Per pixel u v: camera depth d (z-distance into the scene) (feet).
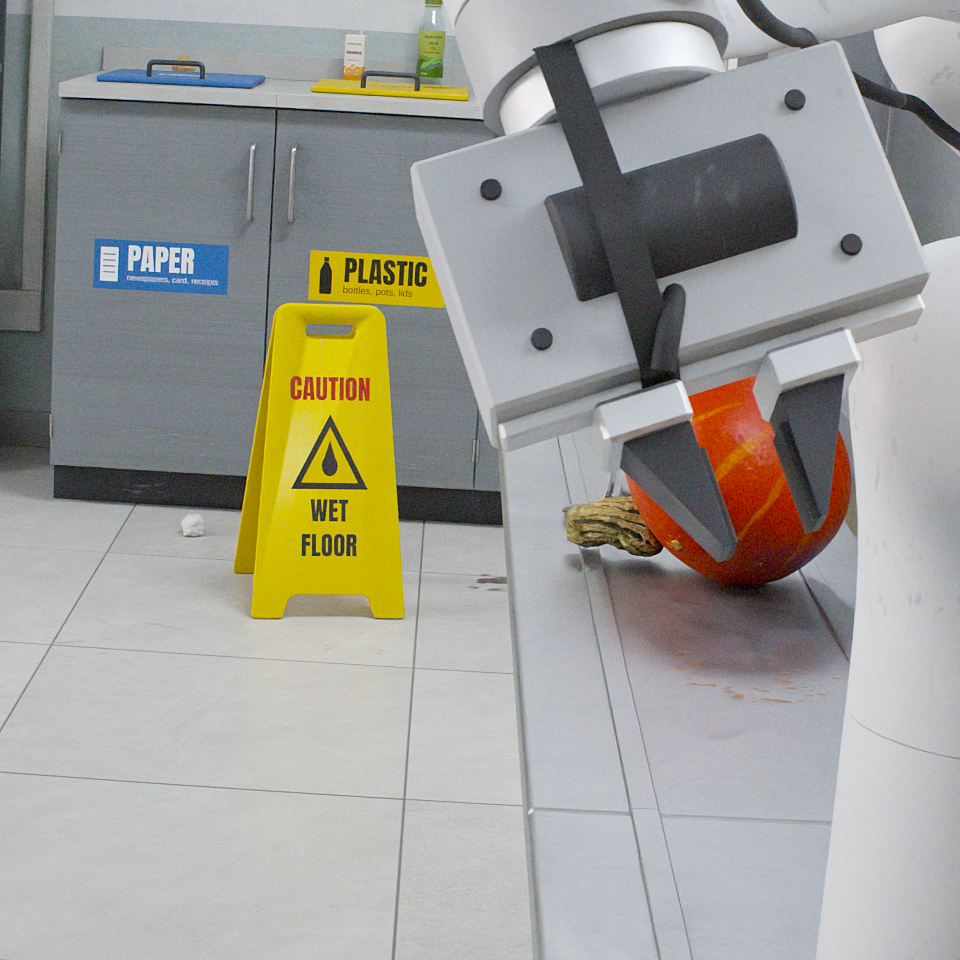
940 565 2.266
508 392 1.970
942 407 2.232
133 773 11.215
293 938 9.432
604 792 3.570
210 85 16.112
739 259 1.999
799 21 2.657
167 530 16.003
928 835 2.309
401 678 13.047
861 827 2.375
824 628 4.575
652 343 1.972
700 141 2.028
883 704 2.335
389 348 16.267
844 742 2.426
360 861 10.319
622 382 2.007
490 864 10.387
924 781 2.303
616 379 1.992
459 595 14.858
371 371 14.218
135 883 9.872
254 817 10.762
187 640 13.474
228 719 12.130
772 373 1.985
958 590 2.261
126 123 15.884
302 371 14.116
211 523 16.286
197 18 17.655
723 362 2.019
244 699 12.479
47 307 18.145
